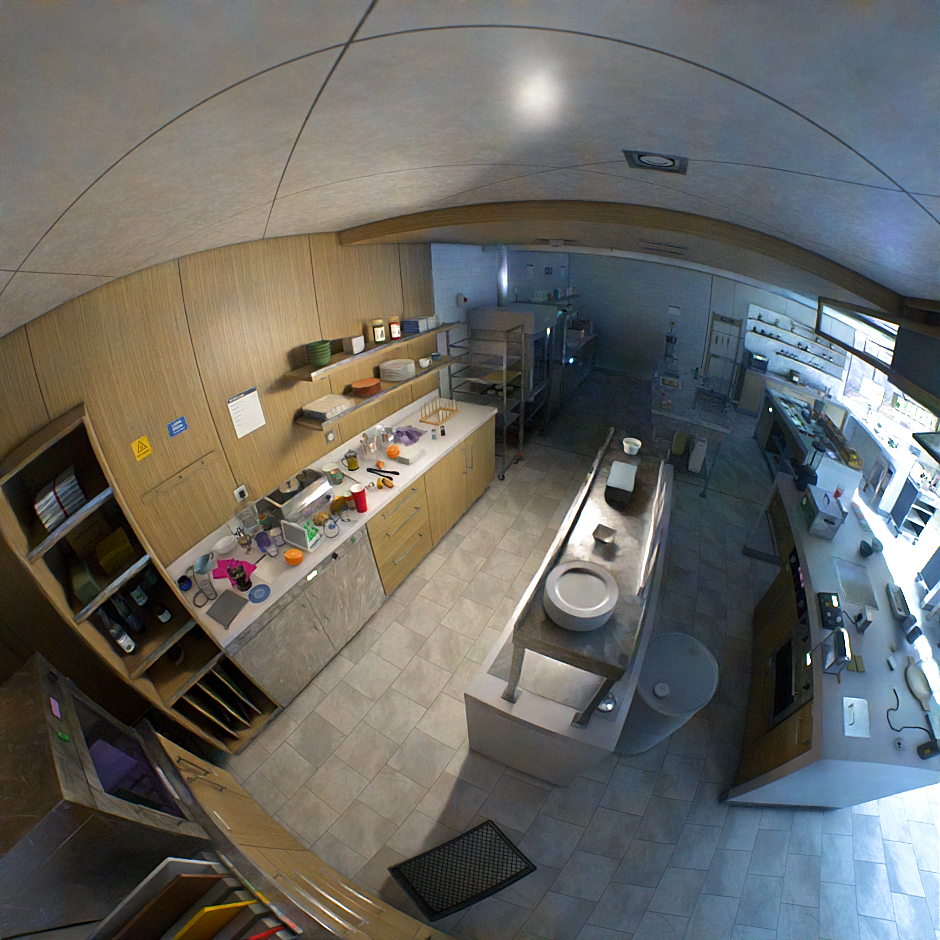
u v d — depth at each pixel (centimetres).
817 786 56.5
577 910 70.5
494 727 126.2
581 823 120.4
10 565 62.1
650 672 132.1
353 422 270.3
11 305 33.2
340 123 41.4
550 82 28.5
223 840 55.1
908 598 141.8
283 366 201.4
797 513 178.2
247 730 157.2
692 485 368.0
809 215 42.5
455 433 292.0
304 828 117.3
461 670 215.1
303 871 70.2
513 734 121.1
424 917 74.5
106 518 116.8
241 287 157.4
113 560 94.5
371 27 13.9
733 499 339.6
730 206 71.4
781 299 420.9
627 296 610.0
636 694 129.1
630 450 156.7
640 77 20.7
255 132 34.2
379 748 169.0
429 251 283.7
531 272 484.6
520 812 132.3
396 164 75.6
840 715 61.7
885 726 42.1
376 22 13.2
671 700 117.9
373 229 185.9
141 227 53.6
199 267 130.1
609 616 85.4
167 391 139.5
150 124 16.1
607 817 120.0
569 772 122.1
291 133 40.0
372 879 94.5
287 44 13.3
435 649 229.6
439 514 291.5
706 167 47.5
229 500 190.7
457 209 156.3
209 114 21.6
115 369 108.9
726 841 77.7
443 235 218.8
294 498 197.0
